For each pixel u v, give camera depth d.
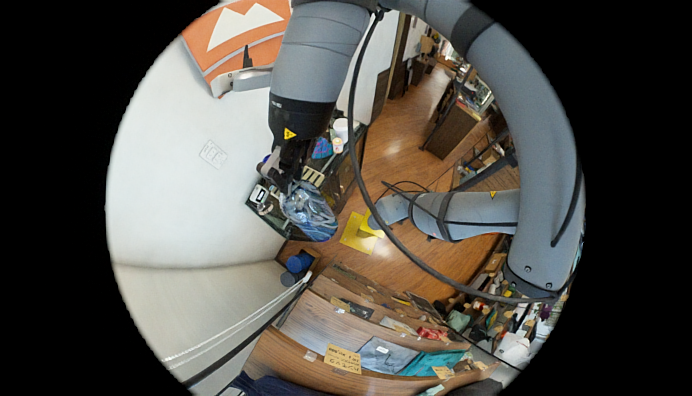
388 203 0.401
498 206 0.102
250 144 0.492
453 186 0.640
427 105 2.143
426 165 1.702
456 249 1.384
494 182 0.374
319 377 0.103
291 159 0.160
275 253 1.315
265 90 0.372
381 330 0.318
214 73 0.132
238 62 0.170
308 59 0.058
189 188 0.288
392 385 0.089
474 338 0.369
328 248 1.446
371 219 0.601
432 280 1.303
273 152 0.133
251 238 0.831
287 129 0.112
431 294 1.254
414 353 0.263
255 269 0.899
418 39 1.022
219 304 0.348
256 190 0.549
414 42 1.028
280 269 1.223
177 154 0.187
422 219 0.234
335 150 0.663
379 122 1.923
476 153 1.256
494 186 0.387
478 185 0.467
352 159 0.086
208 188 0.382
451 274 1.301
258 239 0.921
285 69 0.063
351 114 0.079
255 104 0.382
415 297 1.187
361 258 1.411
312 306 0.348
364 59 0.698
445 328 0.458
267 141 0.577
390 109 2.033
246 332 0.324
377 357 0.272
